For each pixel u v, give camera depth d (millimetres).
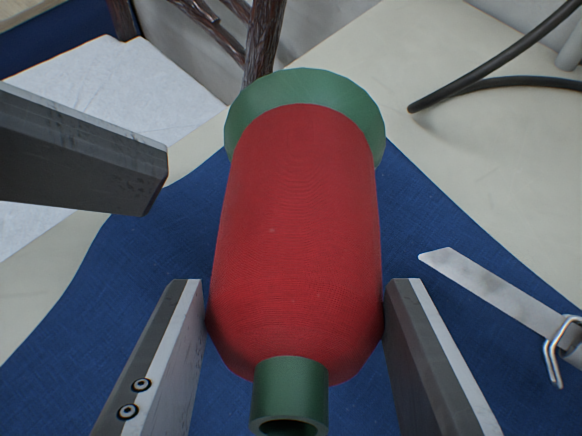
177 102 699
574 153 311
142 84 717
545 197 294
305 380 107
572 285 264
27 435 221
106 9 892
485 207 290
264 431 111
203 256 249
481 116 327
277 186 128
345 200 129
